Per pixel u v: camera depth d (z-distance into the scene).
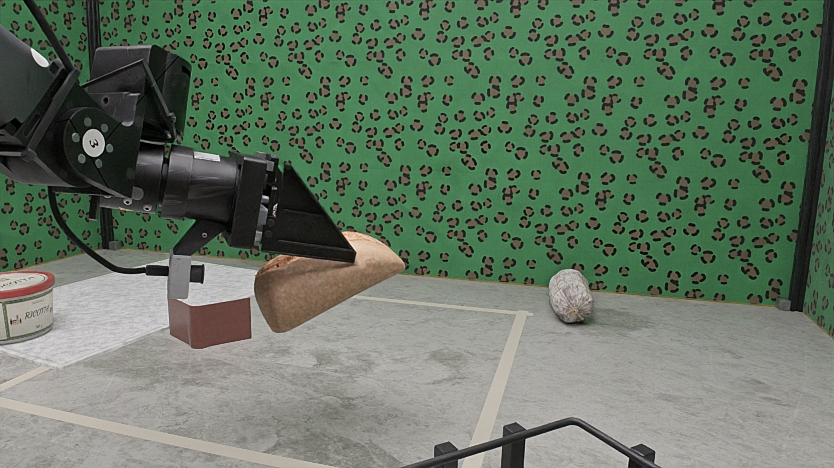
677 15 0.969
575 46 1.021
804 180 0.956
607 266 1.071
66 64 0.355
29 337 0.771
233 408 0.616
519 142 1.076
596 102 1.028
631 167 1.031
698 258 1.026
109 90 0.438
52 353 0.733
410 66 1.107
